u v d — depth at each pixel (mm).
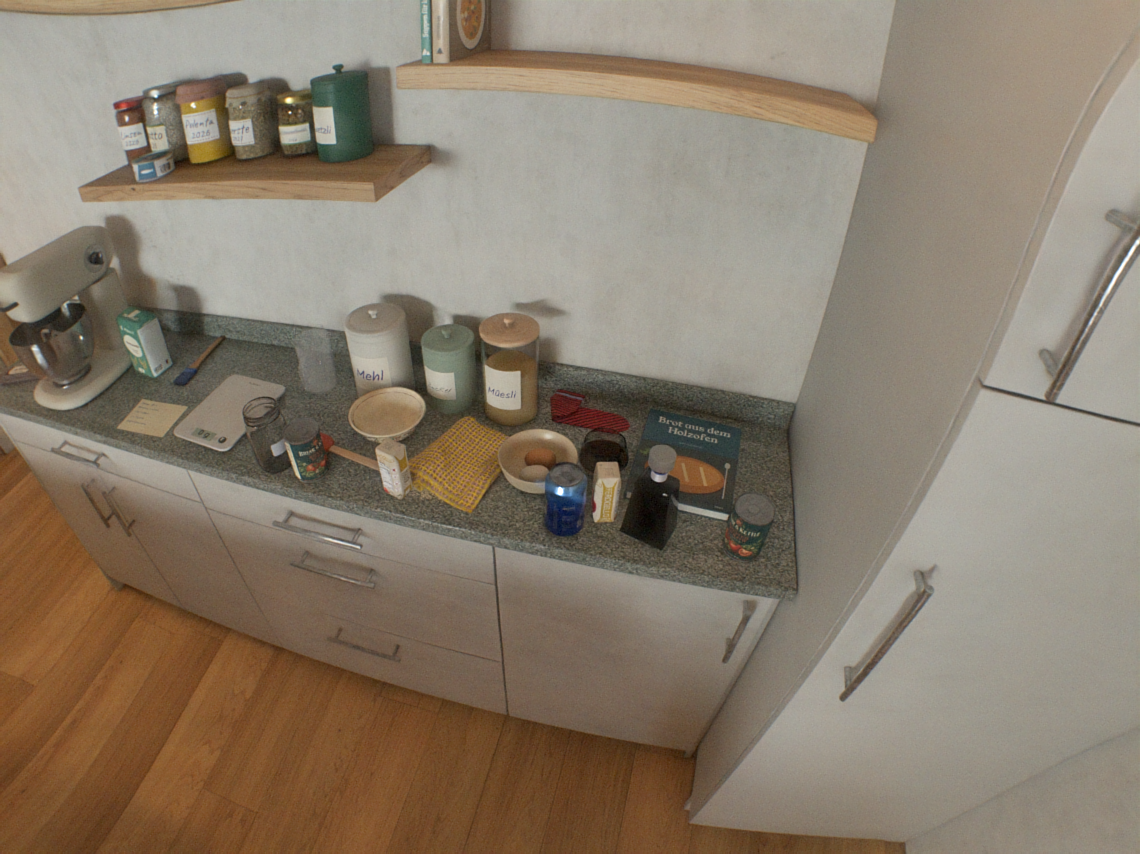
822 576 828
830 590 778
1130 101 295
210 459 1105
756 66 835
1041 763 864
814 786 1054
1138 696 679
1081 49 324
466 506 1048
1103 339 393
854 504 753
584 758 1567
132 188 954
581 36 865
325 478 1086
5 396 1230
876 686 774
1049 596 591
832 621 740
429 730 1607
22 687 1515
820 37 777
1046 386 436
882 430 694
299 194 907
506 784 1499
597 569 1051
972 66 477
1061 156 339
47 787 1316
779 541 1015
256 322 1382
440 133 1020
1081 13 329
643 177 1001
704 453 1146
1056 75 346
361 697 1667
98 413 1194
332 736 1562
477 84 747
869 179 848
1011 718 779
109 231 1312
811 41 785
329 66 965
